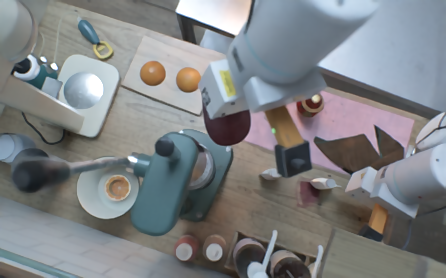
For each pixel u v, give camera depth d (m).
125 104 1.143
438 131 0.778
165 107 1.141
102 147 1.126
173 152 0.534
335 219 1.095
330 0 0.327
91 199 1.044
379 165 1.087
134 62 1.143
